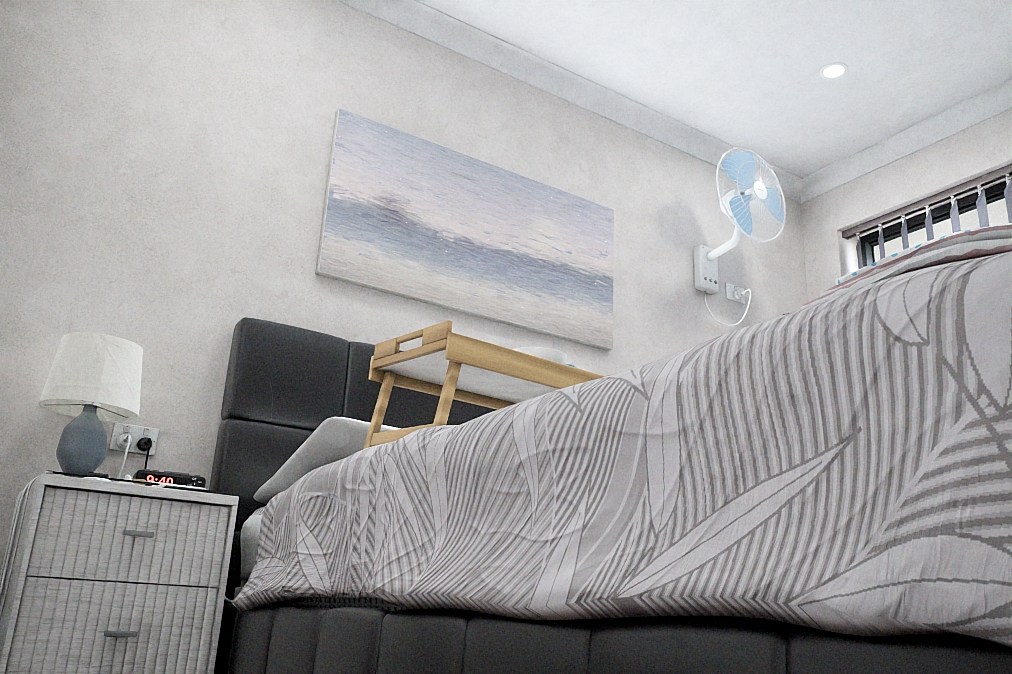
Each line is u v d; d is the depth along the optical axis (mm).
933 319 641
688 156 3849
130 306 2366
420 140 3006
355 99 2940
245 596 1805
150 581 1865
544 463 1041
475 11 3136
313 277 2691
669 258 3616
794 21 3106
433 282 2892
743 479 777
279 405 2408
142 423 2309
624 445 926
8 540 2020
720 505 789
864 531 636
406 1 3089
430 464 1308
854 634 619
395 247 2843
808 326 759
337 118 2843
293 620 1601
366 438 1807
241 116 2689
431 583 1169
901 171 3785
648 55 3328
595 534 916
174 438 2345
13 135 2306
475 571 1092
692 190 3807
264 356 2418
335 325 2692
